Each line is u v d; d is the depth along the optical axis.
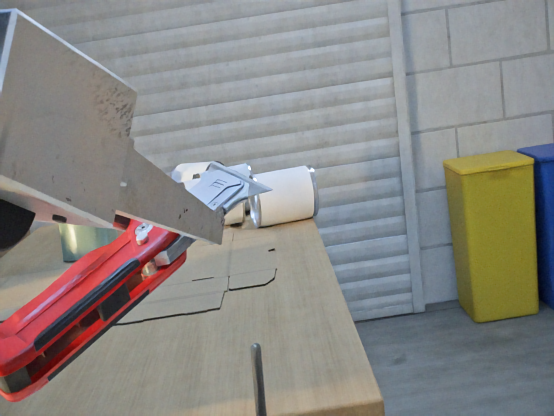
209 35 3.754
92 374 0.893
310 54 3.772
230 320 1.005
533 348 3.254
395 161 3.817
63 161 0.322
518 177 3.527
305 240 1.364
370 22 3.763
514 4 3.812
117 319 0.438
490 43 3.829
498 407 2.806
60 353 0.423
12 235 0.340
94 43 3.754
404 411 2.884
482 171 3.517
